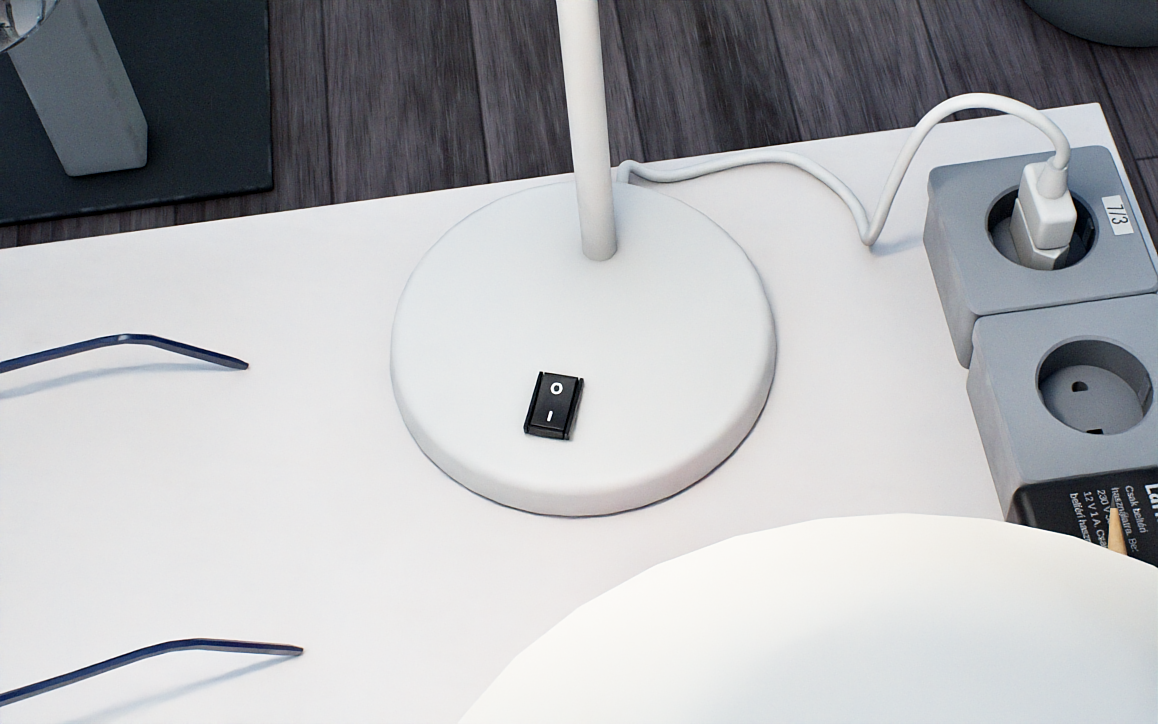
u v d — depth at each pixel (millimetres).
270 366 690
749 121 1725
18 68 1590
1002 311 637
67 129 1662
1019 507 558
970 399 661
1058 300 638
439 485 656
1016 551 275
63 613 636
